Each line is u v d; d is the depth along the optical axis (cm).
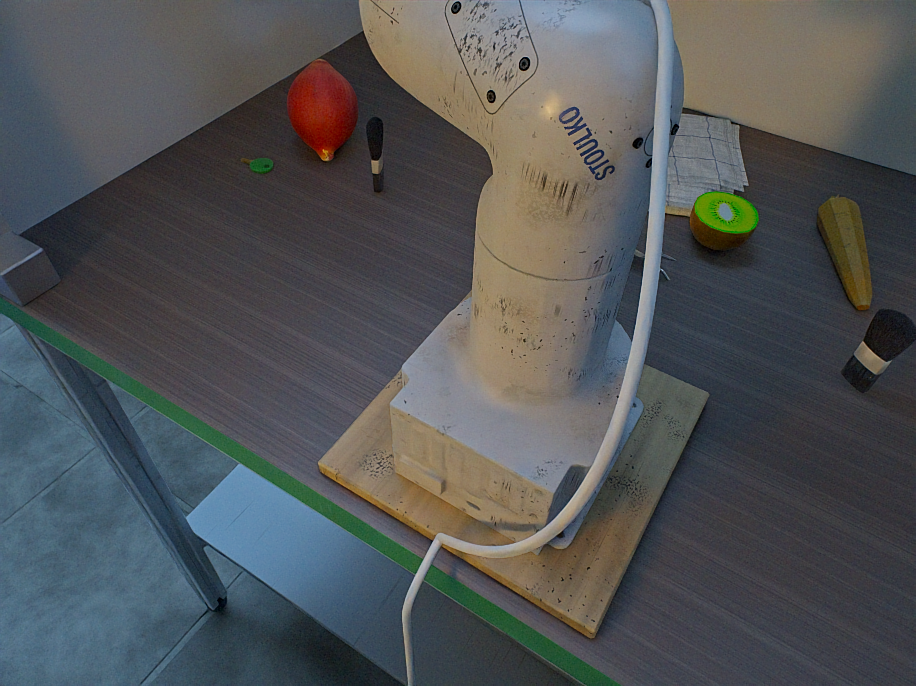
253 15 72.4
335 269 58.5
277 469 45.8
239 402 49.0
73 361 66.6
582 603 38.8
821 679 37.7
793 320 55.7
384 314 55.1
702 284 58.3
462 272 58.7
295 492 46.8
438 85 29.5
